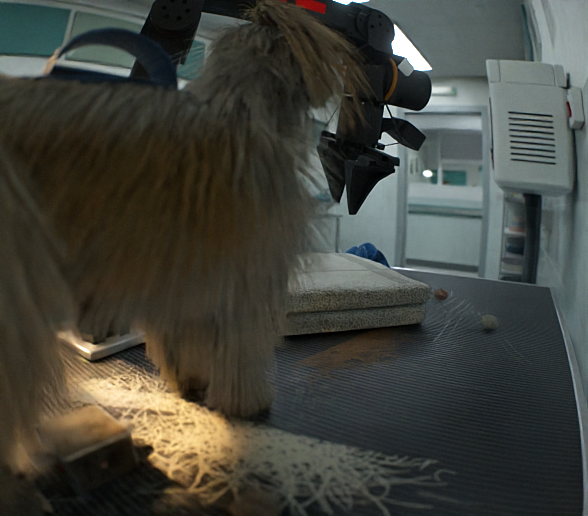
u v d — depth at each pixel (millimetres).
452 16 2251
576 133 710
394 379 334
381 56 444
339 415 276
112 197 155
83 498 156
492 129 862
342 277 512
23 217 115
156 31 328
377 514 166
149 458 208
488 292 662
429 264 5526
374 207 4536
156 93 191
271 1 262
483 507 157
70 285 153
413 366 361
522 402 267
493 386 303
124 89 172
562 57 723
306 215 268
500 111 820
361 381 333
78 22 1731
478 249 5065
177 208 184
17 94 120
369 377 341
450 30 2518
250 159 230
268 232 236
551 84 716
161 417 260
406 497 178
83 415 197
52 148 134
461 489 177
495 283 741
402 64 430
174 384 295
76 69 151
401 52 3146
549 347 377
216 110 224
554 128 741
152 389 302
